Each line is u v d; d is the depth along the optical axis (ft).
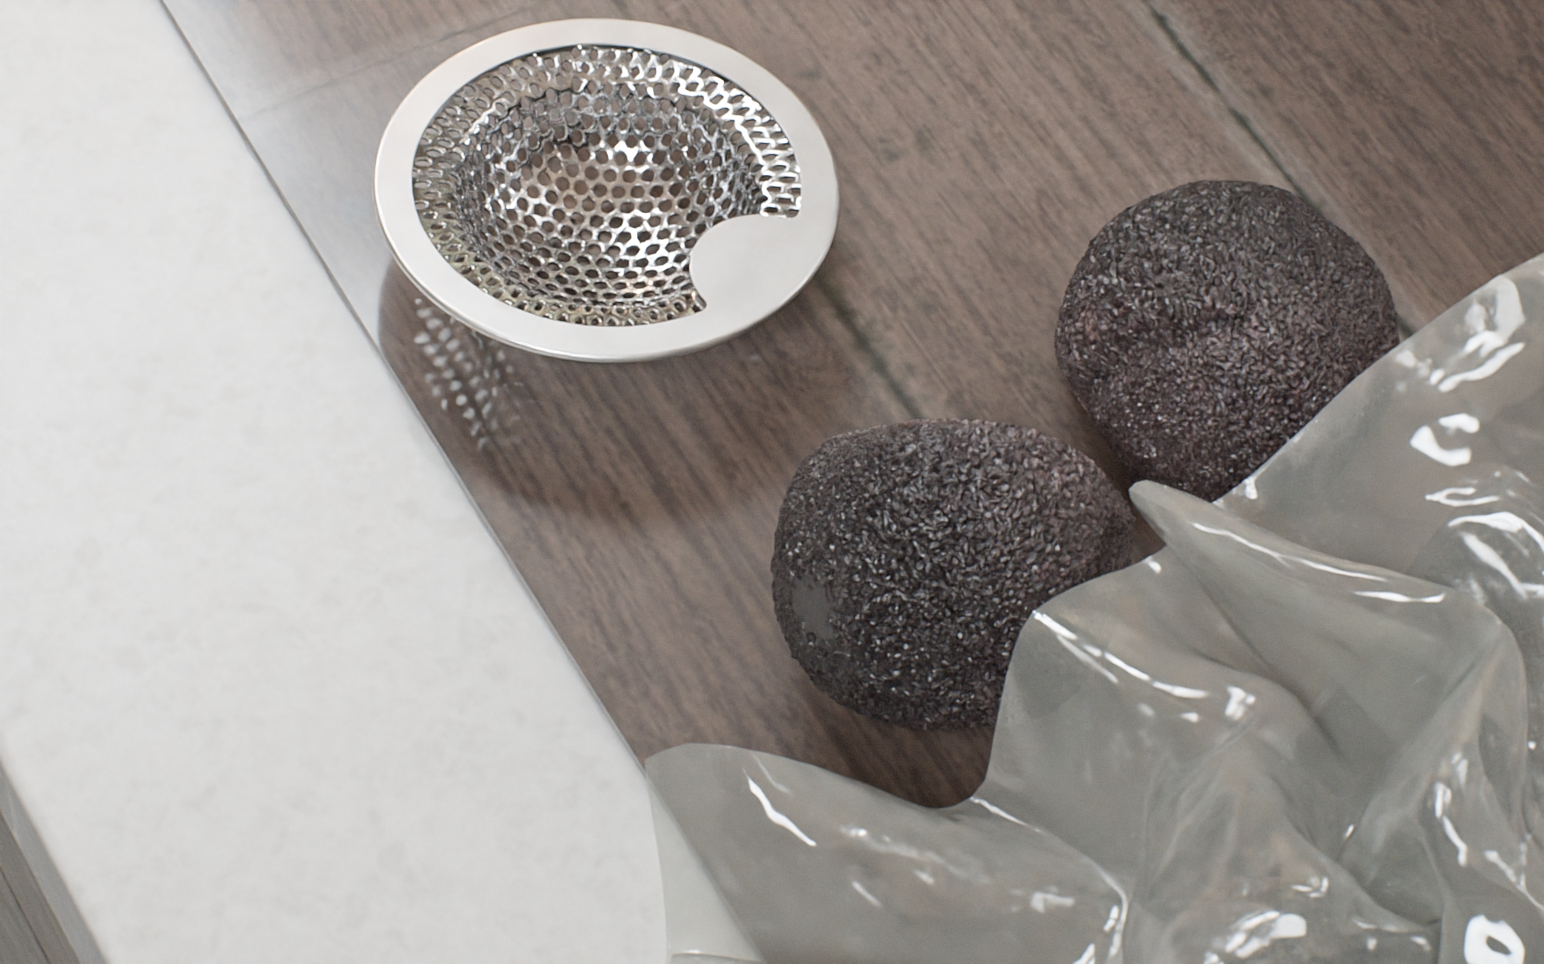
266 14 2.543
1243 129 2.535
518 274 2.405
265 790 2.217
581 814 2.221
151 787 2.214
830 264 2.450
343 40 2.534
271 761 2.229
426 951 2.164
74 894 2.175
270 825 2.204
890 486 2.121
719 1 2.572
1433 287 2.468
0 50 2.524
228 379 2.383
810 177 2.395
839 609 2.134
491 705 2.260
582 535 2.322
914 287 2.444
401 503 2.338
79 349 2.389
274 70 2.516
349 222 2.447
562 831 2.214
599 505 2.335
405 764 2.233
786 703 2.262
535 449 2.356
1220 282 2.284
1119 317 2.308
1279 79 2.562
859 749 2.247
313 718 2.247
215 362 2.390
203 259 2.435
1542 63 2.585
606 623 2.287
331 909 2.175
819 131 2.422
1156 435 2.307
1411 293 2.464
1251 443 2.283
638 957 2.170
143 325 2.403
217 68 2.514
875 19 2.571
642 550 2.318
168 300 2.415
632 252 2.447
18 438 2.348
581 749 2.246
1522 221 2.505
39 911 2.801
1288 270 2.291
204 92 2.513
